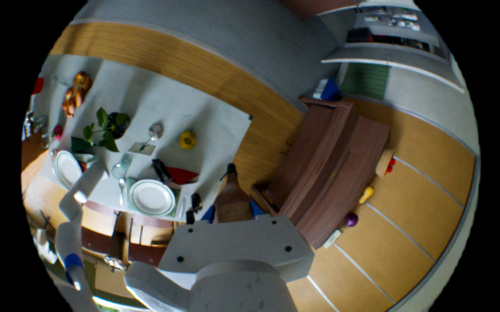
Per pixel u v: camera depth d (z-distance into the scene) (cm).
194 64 96.0
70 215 14.7
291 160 175.3
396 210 83.5
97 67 21.8
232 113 61.9
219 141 65.4
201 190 72.9
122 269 89.9
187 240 11.5
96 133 34.2
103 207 68.1
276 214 144.2
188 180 60.7
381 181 106.8
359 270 91.5
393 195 91.0
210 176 71.7
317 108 157.8
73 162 28.2
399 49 61.7
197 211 62.0
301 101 158.4
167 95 45.5
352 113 102.0
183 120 53.4
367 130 101.0
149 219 94.7
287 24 104.4
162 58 80.1
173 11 57.1
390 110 103.5
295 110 166.6
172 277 7.6
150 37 63.3
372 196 112.0
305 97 150.6
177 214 72.4
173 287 5.5
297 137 176.0
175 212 70.6
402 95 83.7
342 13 109.6
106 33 32.4
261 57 117.2
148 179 56.2
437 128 45.1
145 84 38.8
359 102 142.6
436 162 48.0
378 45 91.2
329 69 159.1
